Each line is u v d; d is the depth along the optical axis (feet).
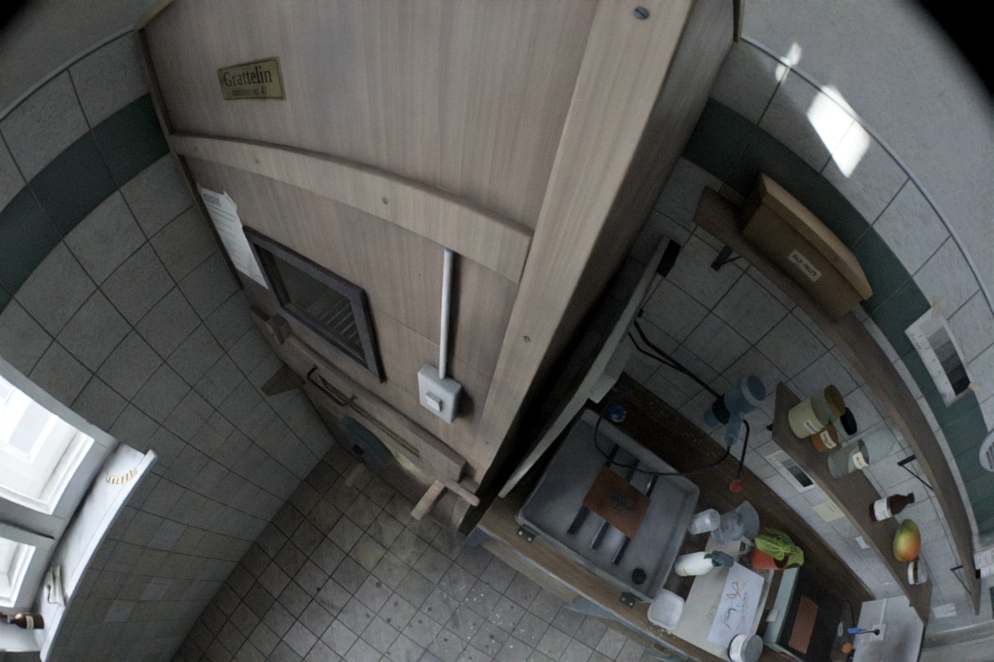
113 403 1.951
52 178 0.629
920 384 1.198
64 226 0.903
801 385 2.217
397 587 5.453
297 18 0.407
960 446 0.950
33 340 1.025
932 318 0.880
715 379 2.896
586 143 0.449
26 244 0.688
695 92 0.647
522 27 0.332
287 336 2.411
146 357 2.105
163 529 3.138
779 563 2.783
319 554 5.506
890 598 2.341
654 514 3.313
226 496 4.113
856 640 2.589
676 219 2.057
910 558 1.474
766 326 2.146
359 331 1.614
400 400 2.121
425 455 2.476
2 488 1.135
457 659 5.040
